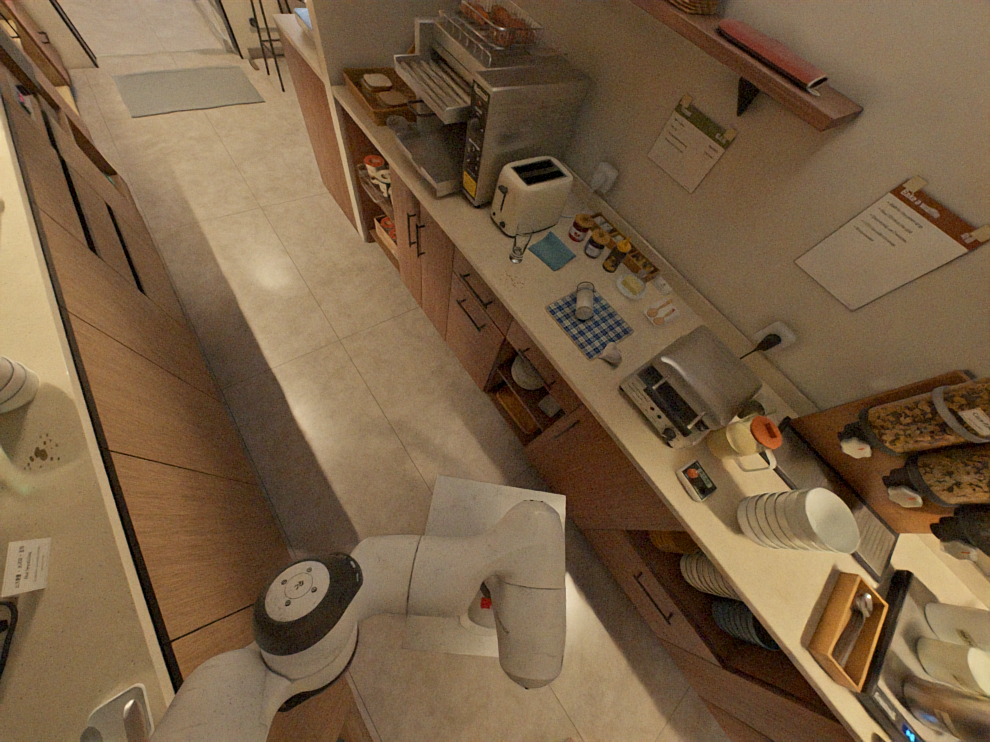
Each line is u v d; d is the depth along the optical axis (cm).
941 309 73.0
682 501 84.6
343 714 100.3
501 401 166.5
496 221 115.7
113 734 47.5
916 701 67.6
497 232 116.3
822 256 85.0
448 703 121.3
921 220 69.2
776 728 97.0
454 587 45.7
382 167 163.8
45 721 46.8
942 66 59.1
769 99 79.5
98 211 131.0
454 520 83.1
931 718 65.4
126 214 159.8
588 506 131.0
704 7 73.5
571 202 134.2
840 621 74.6
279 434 150.8
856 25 64.5
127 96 227.4
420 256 150.9
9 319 70.1
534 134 105.9
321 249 203.6
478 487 88.1
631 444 89.1
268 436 149.4
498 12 96.3
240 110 246.8
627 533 119.5
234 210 203.0
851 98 69.4
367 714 115.3
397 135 118.3
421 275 162.5
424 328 193.4
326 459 150.3
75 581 54.3
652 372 87.4
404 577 45.5
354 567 45.3
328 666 39.6
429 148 122.0
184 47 268.2
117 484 67.9
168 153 212.7
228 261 185.9
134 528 66.1
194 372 136.2
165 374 112.3
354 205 191.1
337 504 143.1
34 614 51.5
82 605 53.2
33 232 81.3
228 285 179.1
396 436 161.7
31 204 90.9
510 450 170.9
